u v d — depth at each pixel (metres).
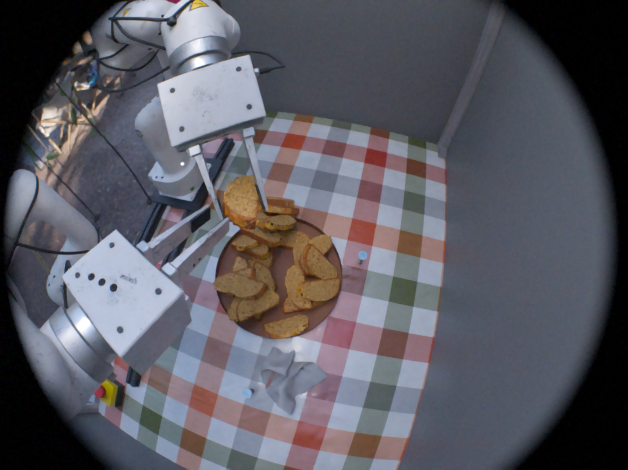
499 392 0.266
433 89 0.638
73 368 0.133
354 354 0.577
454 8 0.387
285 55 0.666
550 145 0.256
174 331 0.223
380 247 0.680
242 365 0.568
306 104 0.833
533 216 0.299
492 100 0.455
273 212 0.683
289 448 0.485
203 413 0.515
